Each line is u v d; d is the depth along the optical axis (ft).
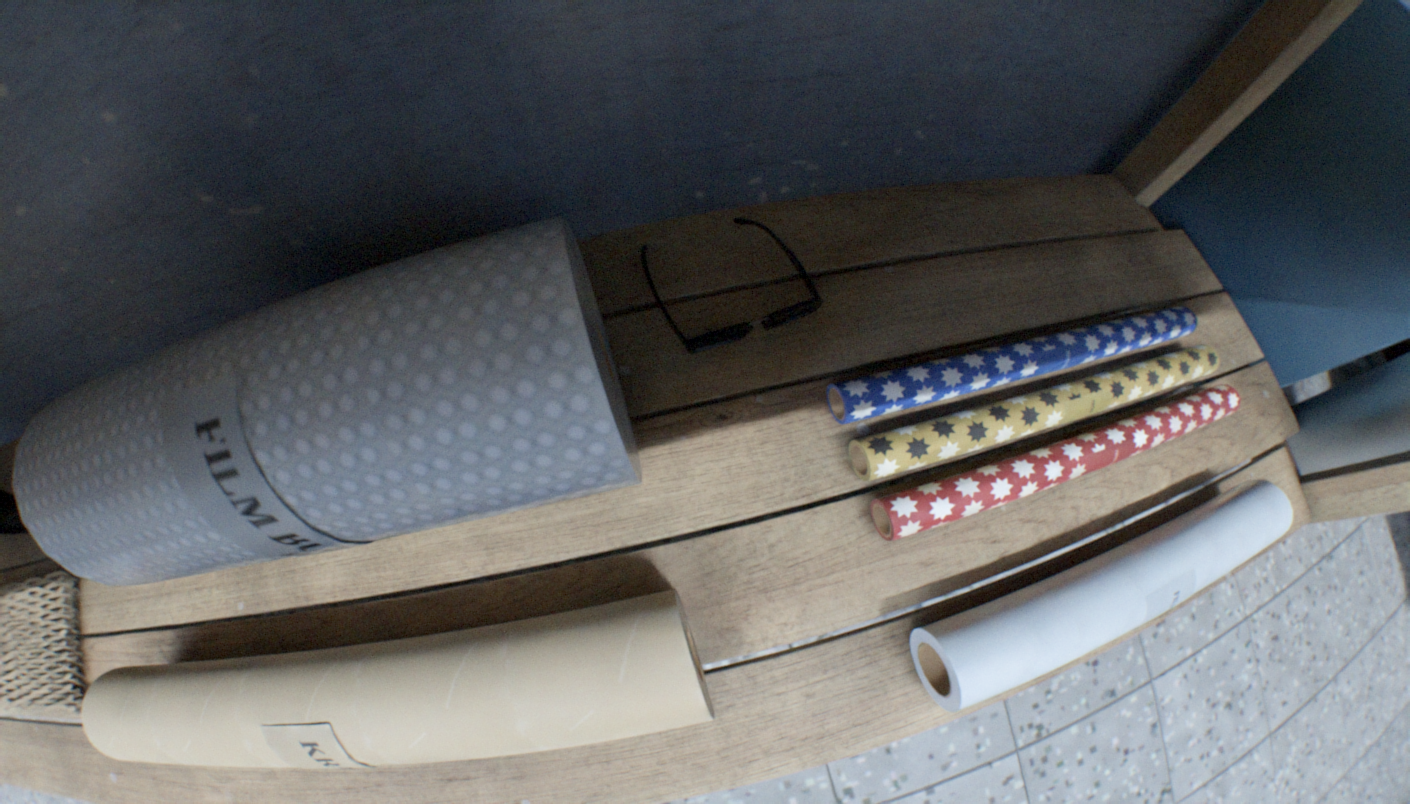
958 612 1.262
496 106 1.187
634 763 1.156
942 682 1.130
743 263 1.649
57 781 0.995
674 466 1.426
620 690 0.915
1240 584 1.747
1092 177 1.826
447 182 1.410
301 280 1.606
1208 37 1.088
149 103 0.748
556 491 0.992
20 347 1.201
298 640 1.262
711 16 1.048
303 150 1.097
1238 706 1.539
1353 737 1.335
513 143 1.337
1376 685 1.415
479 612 1.298
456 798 1.114
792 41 1.165
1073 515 1.336
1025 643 0.997
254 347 0.795
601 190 1.648
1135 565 1.064
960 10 1.078
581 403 0.836
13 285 0.960
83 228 0.952
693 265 1.651
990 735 1.635
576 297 0.803
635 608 1.058
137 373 0.819
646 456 1.438
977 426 1.303
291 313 0.841
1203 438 1.399
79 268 1.068
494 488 0.922
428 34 0.909
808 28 1.124
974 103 1.487
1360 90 0.779
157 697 0.891
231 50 0.739
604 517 1.383
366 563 1.345
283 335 0.801
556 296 0.804
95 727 0.825
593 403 0.839
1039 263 1.648
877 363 1.540
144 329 1.477
